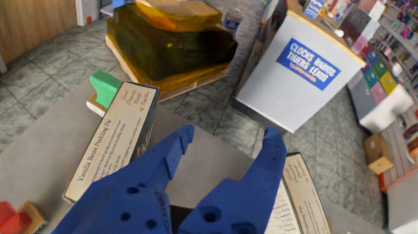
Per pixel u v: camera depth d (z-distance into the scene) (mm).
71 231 50
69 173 180
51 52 1571
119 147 122
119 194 55
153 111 158
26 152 180
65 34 1779
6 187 149
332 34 890
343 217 193
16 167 166
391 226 830
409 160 991
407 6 1278
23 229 114
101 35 1871
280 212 122
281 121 1374
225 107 1568
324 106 1948
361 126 1845
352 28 848
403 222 705
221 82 1765
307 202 115
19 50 1418
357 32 784
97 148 118
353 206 1120
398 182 1041
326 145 1535
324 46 887
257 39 2272
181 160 219
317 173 1304
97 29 1932
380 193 1236
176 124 250
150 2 1225
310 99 1132
